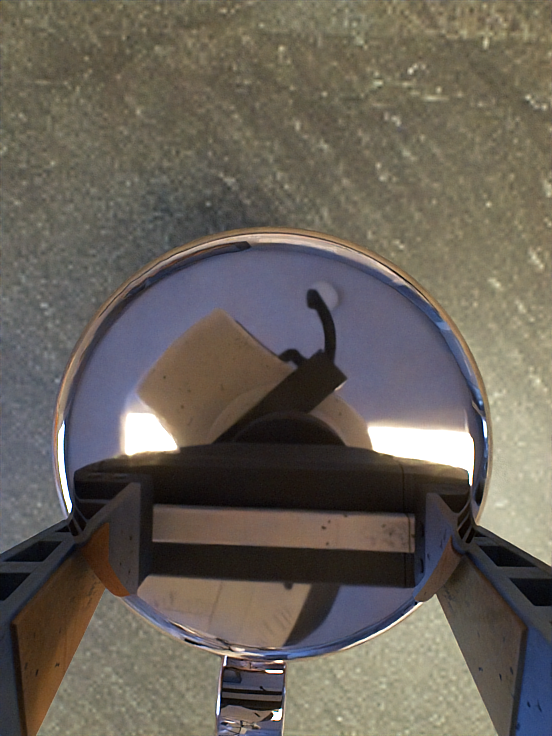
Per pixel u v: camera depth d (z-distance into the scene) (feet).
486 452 0.282
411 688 0.601
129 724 0.618
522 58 0.538
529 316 0.560
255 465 0.284
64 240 0.571
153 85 0.554
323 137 0.552
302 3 0.541
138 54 0.551
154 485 0.287
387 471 0.281
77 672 0.615
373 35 0.541
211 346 0.279
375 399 0.278
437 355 0.275
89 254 0.572
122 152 0.561
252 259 0.274
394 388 0.277
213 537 0.288
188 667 0.609
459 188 0.551
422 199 0.553
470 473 0.280
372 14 0.539
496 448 0.573
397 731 0.606
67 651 0.291
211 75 0.550
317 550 0.287
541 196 0.549
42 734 0.623
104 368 0.282
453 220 0.554
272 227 0.284
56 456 0.291
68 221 0.569
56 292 0.577
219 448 0.284
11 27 0.554
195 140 0.557
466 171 0.549
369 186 0.554
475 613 0.286
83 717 0.619
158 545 0.290
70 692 0.617
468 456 0.279
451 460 0.280
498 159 0.547
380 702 0.604
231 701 0.308
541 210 0.550
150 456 0.286
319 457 0.282
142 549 0.290
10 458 0.595
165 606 0.293
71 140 0.562
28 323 0.581
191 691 0.611
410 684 0.601
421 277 0.560
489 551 0.316
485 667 0.272
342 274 0.273
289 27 0.543
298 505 0.285
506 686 0.248
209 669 0.608
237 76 0.550
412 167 0.551
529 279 0.556
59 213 0.569
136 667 0.611
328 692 0.605
